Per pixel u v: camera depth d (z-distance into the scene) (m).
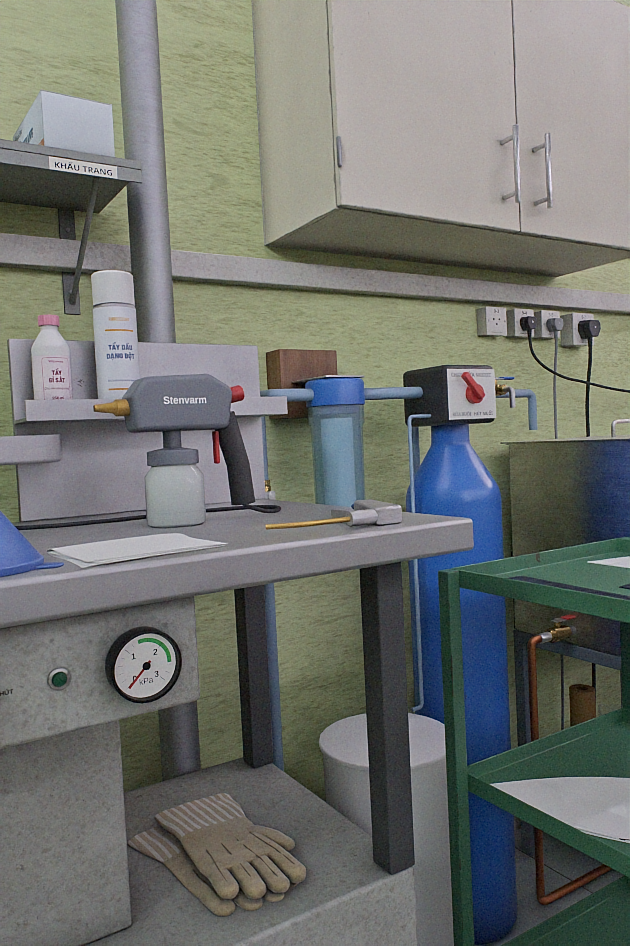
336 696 1.637
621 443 1.525
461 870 1.180
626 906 1.386
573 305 1.988
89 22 1.334
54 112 1.078
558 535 1.679
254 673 1.248
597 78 1.645
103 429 1.189
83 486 1.174
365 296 1.666
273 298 1.541
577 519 1.631
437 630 1.491
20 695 0.643
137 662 0.683
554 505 1.683
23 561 0.654
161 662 0.696
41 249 1.261
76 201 1.274
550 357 1.993
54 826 0.805
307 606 1.594
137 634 0.676
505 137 1.496
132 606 0.695
